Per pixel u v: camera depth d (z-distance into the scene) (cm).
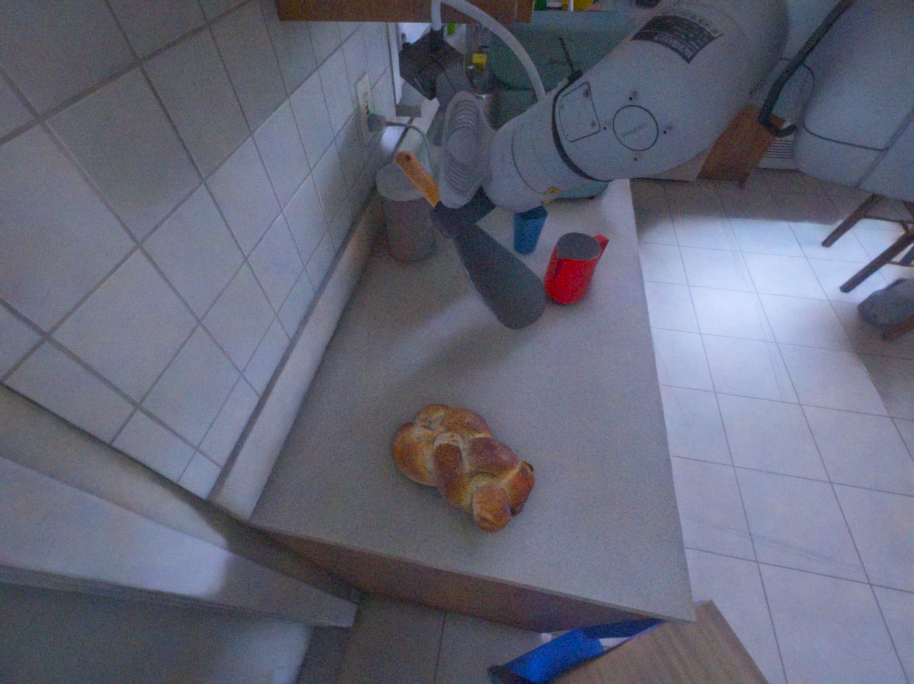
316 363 72.2
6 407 28.5
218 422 50.0
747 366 177.4
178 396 43.0
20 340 28.1
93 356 33.3
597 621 68.3
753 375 174.5
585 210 100.0
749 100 20.5
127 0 32.1
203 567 49.9
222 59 42.6
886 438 155.2
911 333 185.2
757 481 147.1
